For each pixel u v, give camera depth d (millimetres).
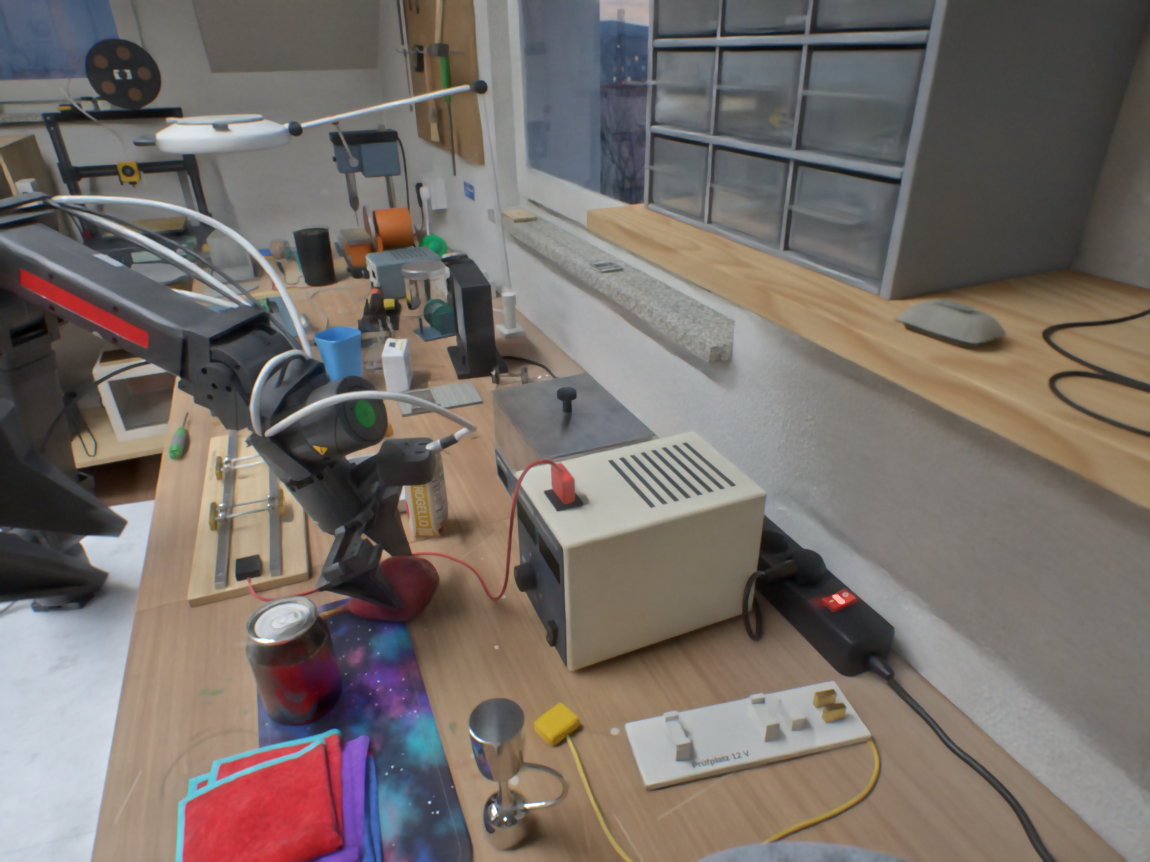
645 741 585
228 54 2345
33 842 576
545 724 597
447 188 1976
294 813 521
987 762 572
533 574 683
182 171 2272
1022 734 568
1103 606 485
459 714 622
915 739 592
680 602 669
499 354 1320
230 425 595
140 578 864
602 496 648
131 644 702
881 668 633
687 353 936
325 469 627
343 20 2350
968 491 568
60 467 742
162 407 2459
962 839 517
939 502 598
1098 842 514
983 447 547
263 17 2257
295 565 787
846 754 581
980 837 519
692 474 678
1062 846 512
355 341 1173
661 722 602
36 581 328
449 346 1360
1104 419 272
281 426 573
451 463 999
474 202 1748
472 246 1852
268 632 575
